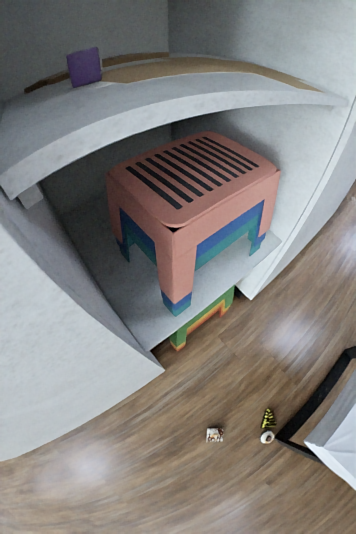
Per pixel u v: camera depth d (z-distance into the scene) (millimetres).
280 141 482
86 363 251
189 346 1147
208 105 126
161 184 380
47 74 337
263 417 930
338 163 400
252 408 965
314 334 1150
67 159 98
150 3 255
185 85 131
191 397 1010
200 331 1187
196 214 343
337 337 1127
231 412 961
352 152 447
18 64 243
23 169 83
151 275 656
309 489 618
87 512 564
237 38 303
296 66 275
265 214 523
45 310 130
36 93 219
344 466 239
